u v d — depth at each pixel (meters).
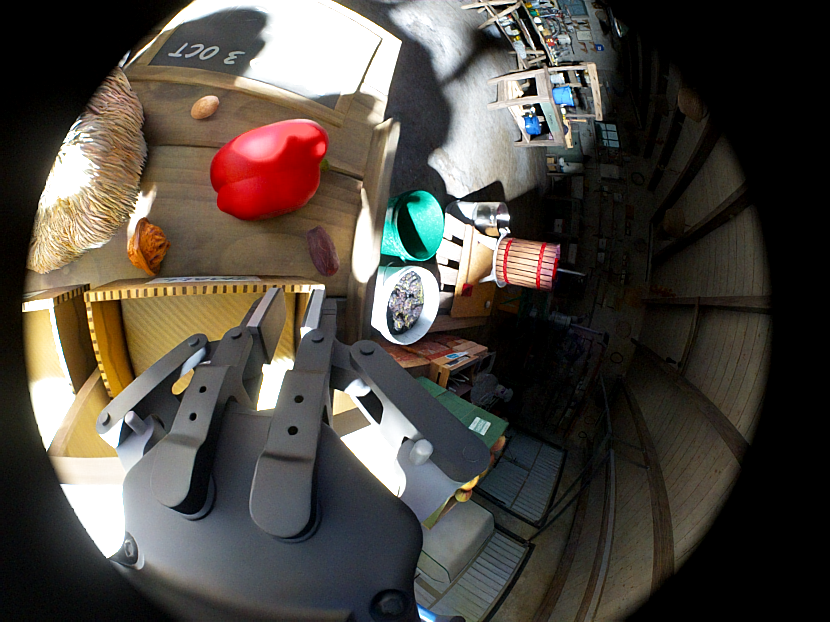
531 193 2.905
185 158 0.090
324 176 0.184
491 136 1.721
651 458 0.926
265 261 0.172
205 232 0.126
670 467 0.617
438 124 1.218
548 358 4.106
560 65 1.283
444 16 0.766
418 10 0.626
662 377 1.463
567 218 3.866
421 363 1.033
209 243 0.132
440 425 0.055
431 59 0.944
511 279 1.293
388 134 0.179
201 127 0.087
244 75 0.082
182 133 0.077
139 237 0.067
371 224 0.203
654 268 2.373
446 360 1.074
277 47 0.082
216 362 0.056
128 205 0.057
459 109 1.307
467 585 1.260
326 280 0.222
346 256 0.230
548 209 4.025
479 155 1.649
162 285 0.082
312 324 0.084
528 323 3.935
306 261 0.201
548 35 0.831
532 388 4.814
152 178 0.075
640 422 1.532
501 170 2.005
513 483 2.941
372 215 0.202
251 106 0.108
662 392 1.346
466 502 1.275
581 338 3.782
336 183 0.195
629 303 2.921
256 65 0.083
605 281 3.379
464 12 0.835
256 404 0.070
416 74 0.937
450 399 0.873
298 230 0.186
